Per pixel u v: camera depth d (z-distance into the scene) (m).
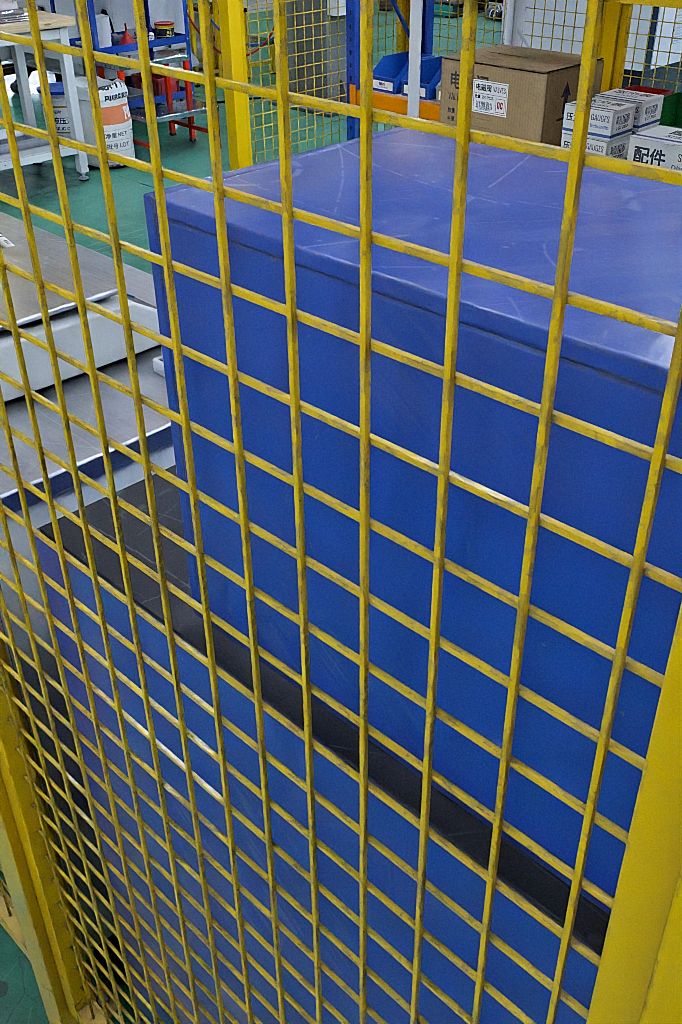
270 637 0.804
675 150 2.033
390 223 0.622
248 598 0.631
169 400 0.767
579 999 0.642
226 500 0.767
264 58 8.712
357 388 0.602
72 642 1.053
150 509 0.679
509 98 2.258
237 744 0.860
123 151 5.776
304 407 0.514
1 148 5.339
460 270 0.402
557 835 0.639
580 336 0.477
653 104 2.201
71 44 6.319
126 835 1.024
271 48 8.011
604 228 0.607
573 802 0.488
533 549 0.434
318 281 0.588
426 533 0.611
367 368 0.464
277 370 0.652
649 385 0.455
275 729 0.797
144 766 0.903
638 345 0.467
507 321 0.499
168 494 1.052
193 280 0.679
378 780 0.728
